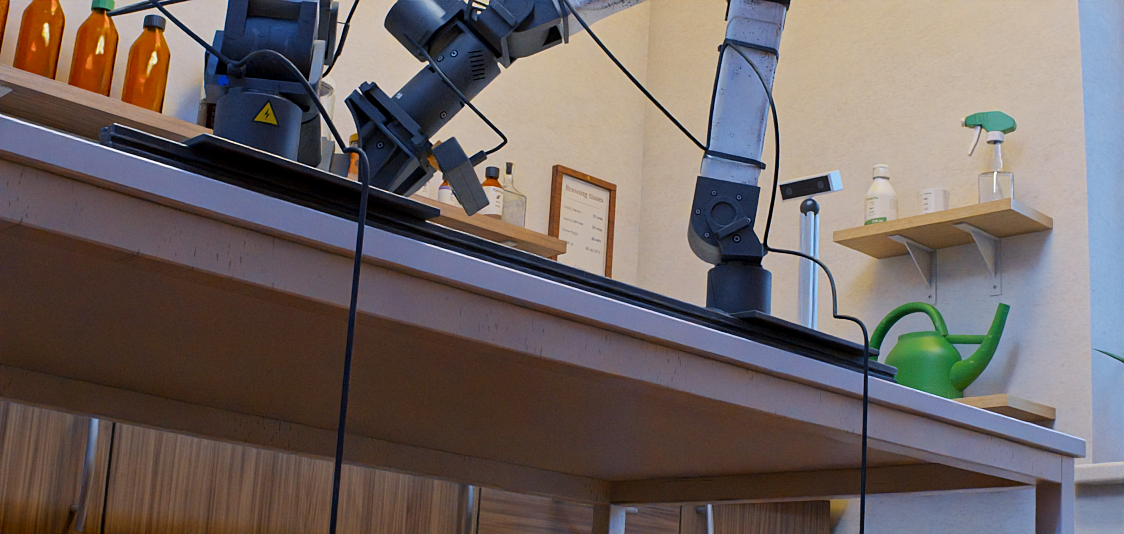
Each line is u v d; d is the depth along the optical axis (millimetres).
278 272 966
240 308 1196
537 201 3157
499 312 1099
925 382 2553
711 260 1468
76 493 1759
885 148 2902
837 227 2948
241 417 1774
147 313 1243
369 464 1901
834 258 2937
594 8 1504
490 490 2212
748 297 1407
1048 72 2659
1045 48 2674
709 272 1436
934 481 1817
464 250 1086
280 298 985
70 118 2363
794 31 3147
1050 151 2622
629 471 2079
